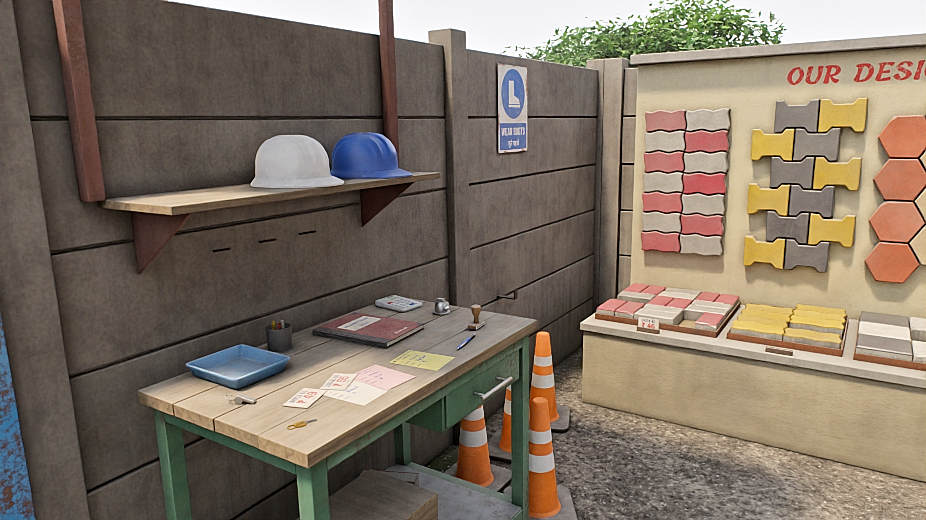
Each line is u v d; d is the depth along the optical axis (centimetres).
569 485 262.7
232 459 191.9
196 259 175.7
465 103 273.9
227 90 179.1
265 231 194.8
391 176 196.6
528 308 350.8
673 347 307.6
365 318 205.4
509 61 309.0
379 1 226.1
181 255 171.8
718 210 351.1
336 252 221.6
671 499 251.7
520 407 208.4
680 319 327.3
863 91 309.1
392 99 232.1
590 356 333.0
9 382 134.5
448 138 269.9
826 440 277.4
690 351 303.4
